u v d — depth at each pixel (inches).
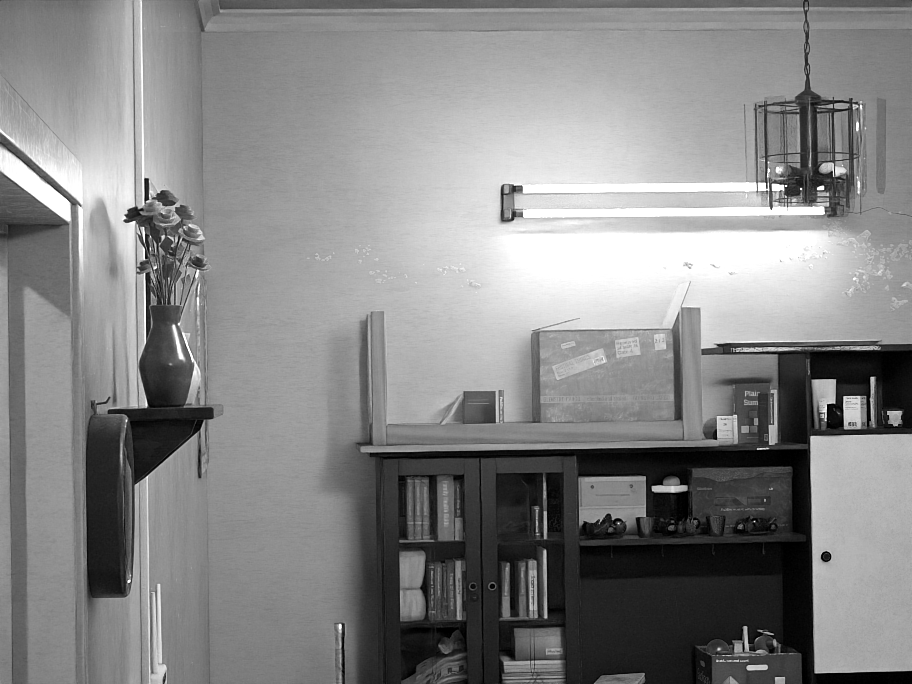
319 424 328.19
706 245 333.01
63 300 119.15
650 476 330.80
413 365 329.40
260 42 328.77
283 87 328.87
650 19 331.90
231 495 327.02
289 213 328.53
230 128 328.17
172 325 149.66
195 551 280.60
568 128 331.86
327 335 328.56
